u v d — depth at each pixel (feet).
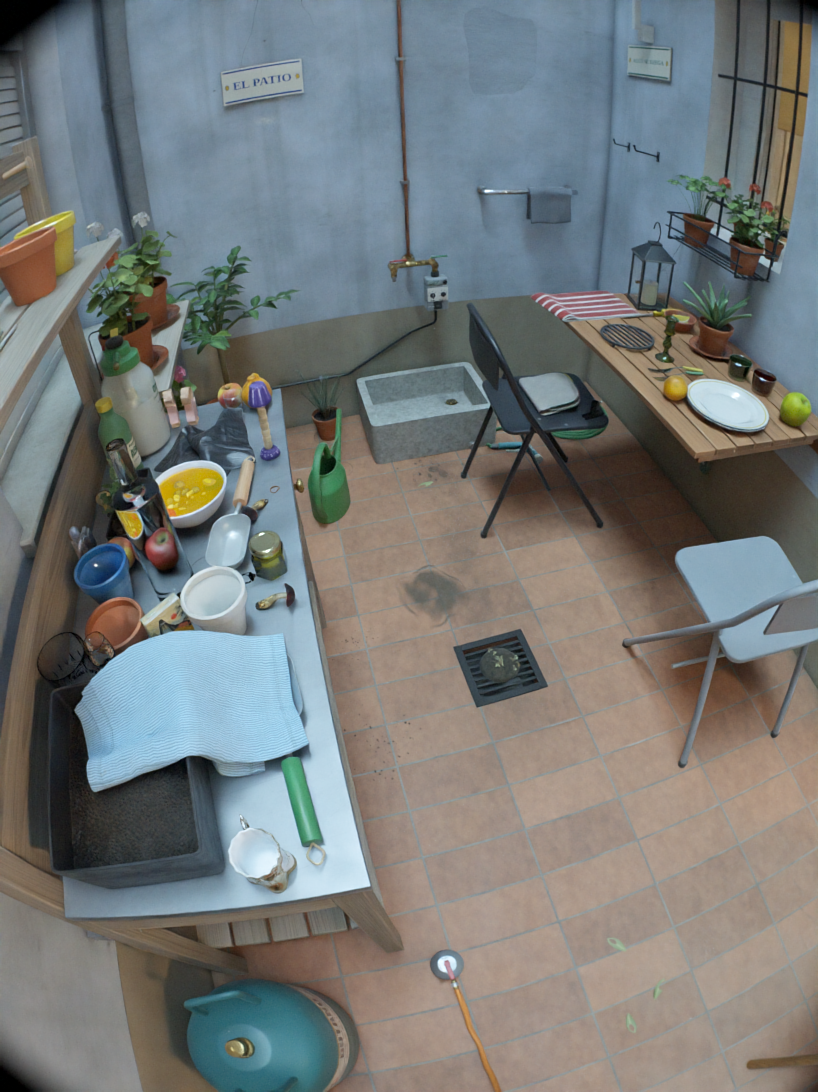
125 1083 1.853
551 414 6.488
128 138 4.919
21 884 1.616
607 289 8.289
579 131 6.596
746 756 5.137
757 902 4.090
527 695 5.788
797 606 3.497
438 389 9.135
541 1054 3.385
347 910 2.435
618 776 5.131
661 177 6.052
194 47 4.598
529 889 4.443
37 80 3.070
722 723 5.421
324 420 8.537
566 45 5.562
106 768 1.969
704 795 4.909
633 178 6.620
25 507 3.163
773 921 3.928
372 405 8.194
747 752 5.166
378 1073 3.304
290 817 2.233
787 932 3.821
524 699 5.758
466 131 6.365
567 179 7.139
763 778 4.948
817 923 3.809
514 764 5.281
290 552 3.257
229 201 6.296
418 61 5.494
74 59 3.371
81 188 4.170
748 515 6.424
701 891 4.259
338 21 4.850
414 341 8.552
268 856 2.074
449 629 6.370
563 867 4.562
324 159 6.242
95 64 3.988
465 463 8.296
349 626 6.420
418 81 5.709
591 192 7.348
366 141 6.196
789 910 3.968
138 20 4.037
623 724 5.507
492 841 4.769
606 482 7.984
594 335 5.875
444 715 5.662
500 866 4.604
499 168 6.853
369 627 6.407
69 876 1.667
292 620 2.935
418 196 6.934
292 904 2.155
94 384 3.781
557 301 6.429
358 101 5.757
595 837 4.734
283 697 2.577
